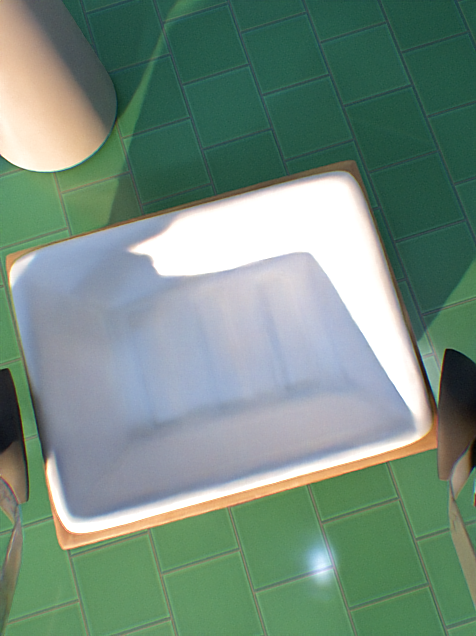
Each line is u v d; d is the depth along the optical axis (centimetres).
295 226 15.9
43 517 18.3
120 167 20.3
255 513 18.1
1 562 18.1
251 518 18.0
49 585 17.9
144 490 13.8
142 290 16.8
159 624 17.6
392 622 17.4
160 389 16.3
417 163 19.9
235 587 17.7
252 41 20.9
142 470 14.8
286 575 17.7
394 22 20.8
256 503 18.1
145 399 16.5
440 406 13.1
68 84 16.4
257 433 15.2
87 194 20.2
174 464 14.6
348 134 20.1
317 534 17.9
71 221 20.0
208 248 15.8
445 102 20.2
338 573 17.7
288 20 21.0
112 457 15.4
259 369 16.6
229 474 13.6
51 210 20.1
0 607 7.3
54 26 14.9
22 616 17.8
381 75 20.5
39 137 17.5
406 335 14.0
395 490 18.0
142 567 17.9
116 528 14.7
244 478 13.5
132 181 20.2
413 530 17.8
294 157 20.1
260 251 16.5
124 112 20.6
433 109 20.2
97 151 20.4
